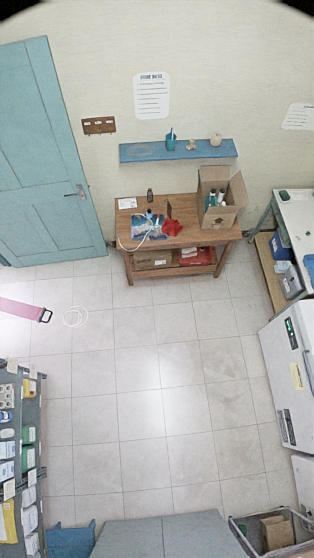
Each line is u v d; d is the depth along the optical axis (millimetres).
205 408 2395
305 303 1868
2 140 1549
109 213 2488
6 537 1525
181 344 2612
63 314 2708
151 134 1788
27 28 1092
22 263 2820
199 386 2467
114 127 1691
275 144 1943
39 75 1249
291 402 2061
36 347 2576
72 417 2345
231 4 1088
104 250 2851
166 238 2145
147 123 1708
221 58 1360
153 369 2518
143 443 2277
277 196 2312
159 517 1996
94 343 2602
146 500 2105
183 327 2677
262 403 2415
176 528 1761
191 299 2793
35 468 2055
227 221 2099
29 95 1339
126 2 1058
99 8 1069
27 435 2005
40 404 2271
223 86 1515
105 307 2744
